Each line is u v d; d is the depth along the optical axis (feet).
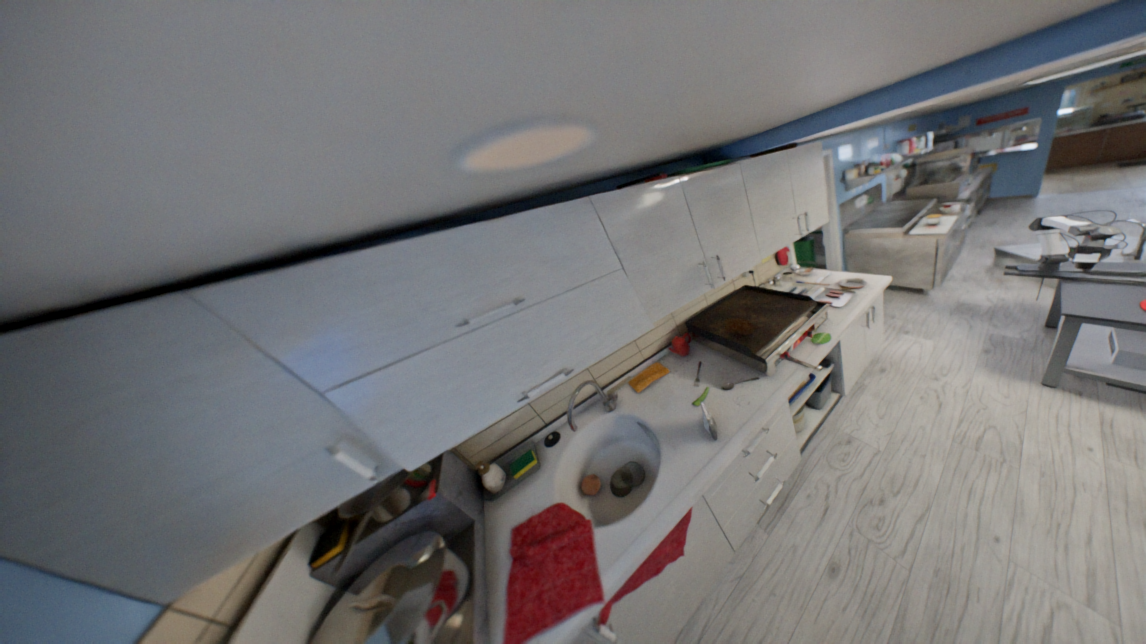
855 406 5.239
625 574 2.158
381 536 2.266
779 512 3.964
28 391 1.221
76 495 1.322
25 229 0.505
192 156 0.437
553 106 0.675
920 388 5.258
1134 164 14.141
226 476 1.580
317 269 1.671
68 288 1.007
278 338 1.620
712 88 0.934
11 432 1.212
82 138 0.334
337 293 1.734
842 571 3.267
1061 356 4.362
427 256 1.970
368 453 1.934
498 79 0.481
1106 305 4.016
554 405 3.788
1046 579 2.858
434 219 2.349
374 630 1.749
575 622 1.947
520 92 0.553
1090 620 2.582
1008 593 2.835
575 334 2.674
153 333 1.380
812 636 2.883
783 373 3.708
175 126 0.361
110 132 0.338
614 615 2.352
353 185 0.816
